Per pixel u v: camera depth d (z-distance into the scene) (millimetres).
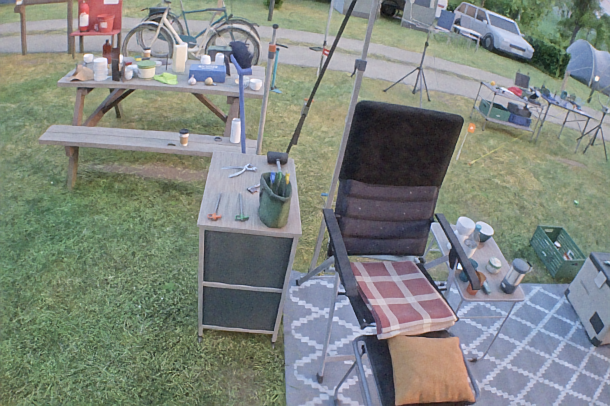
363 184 1864
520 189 3962
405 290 1809
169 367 1859
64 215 2610
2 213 2515
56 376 1671
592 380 1961
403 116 1669
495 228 3246
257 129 4107
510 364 2078
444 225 1943
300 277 2378
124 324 1991
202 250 1697
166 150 2683
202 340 2029
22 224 2480
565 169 4796
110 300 2130
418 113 1673
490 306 2474
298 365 1981
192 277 2378
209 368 1892
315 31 8906
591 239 3392
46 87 4504
